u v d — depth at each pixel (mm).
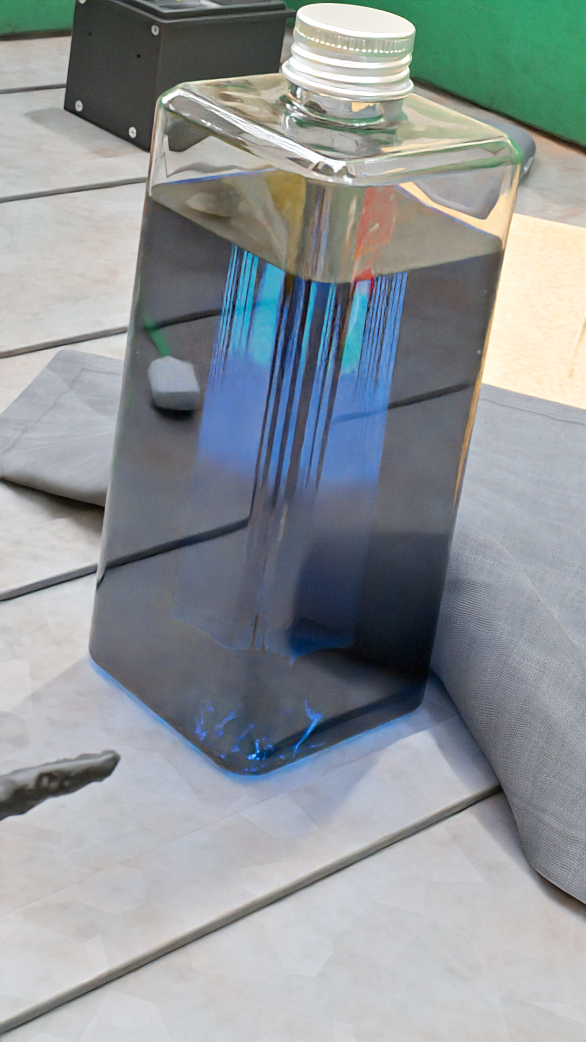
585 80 929
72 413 588
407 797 428
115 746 435
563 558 512
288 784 431
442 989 376
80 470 523
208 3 897
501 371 621
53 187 775
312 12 421
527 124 960
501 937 393
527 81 955
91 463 523
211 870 395
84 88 871
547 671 434
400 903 399
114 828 408
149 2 886
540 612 446
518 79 960
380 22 421
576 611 498
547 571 507
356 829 415
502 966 385
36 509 532
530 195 863
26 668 459
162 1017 359
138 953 370
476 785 436
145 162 821
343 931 388
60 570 498
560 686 432
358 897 399
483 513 524
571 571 508
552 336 655
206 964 374
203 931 380
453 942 390
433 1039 363
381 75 414
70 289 684
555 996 379
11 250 712
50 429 573
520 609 447
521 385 613
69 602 490
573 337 657
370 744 450
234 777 431
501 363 627
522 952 390
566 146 946
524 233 765
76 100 876
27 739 433
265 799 420
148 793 421
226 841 405
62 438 560
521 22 955
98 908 380
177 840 403
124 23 846
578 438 580
